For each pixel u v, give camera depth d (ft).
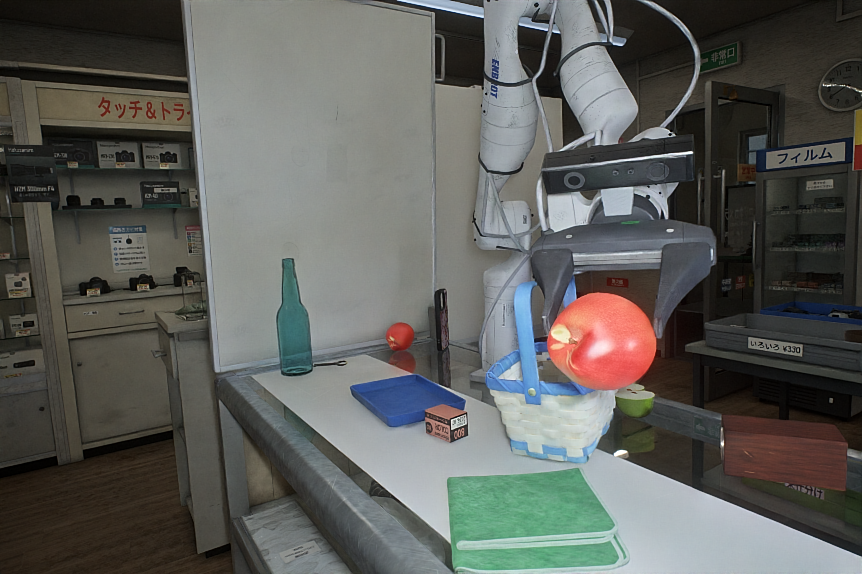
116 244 11.239
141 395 10.505
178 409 7.706
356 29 4.111
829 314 6.795
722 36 12.817
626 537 1.689
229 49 3.655
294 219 4.071
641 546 1.639
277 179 3.958
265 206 3.940
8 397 9.350
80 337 9.899
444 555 3.100
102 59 10.967
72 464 9.823
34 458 9.583
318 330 4.309
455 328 7.395
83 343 9.930
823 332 6.376
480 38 12.379
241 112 3.756
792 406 10.890
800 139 11.657
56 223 10.667
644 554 1.600
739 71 12.574
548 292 1.383
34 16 10.028
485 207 3.067
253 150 3.837
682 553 1.596
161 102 10.282
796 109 11.662
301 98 3.965
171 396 7.644
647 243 1.489
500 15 2.396
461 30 11.873
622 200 1.555
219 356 3.922
